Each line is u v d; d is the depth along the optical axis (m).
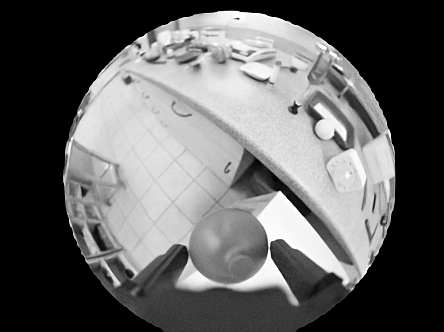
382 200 0.185
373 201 0.180
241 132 0.199
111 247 0.708
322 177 0.185
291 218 0.168
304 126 0.209
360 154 0.212
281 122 0.207
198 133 0.456
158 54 0.249
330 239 0.487
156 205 1.006
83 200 0.515
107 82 1.626
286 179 0.200
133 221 0.948
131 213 0.965
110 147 1.120
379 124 0.165
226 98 0.214
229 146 0.340
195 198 1.043
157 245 0.917
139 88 0.568
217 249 0.069
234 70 0.245
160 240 0.932
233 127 0.202
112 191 0.867
